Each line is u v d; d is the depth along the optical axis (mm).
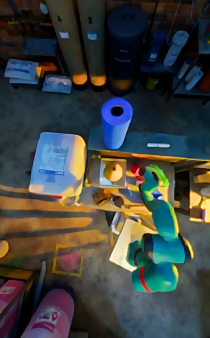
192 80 1777
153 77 2123
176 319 1600
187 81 1942
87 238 1804
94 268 1733
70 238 1811
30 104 2228
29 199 1930
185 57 1858
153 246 502
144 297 1654
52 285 1656
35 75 2060
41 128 2137
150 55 1630
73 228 1834
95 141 609
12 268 1748
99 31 1379
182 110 2115
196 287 1655
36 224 1861
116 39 1371
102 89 2195
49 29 1700
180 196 1566
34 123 2158
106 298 1665
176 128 2061
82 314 1641
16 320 1386
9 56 2148
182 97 2158
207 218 1007
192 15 1419
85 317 1635
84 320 1629
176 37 1435
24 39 1733
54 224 1853
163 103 2149
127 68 1680
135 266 922
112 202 1111
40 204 1911
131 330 1594
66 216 1868
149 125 2085
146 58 1714
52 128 2131
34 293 1702
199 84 1880
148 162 1165
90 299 1669
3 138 2126
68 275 1727
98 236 1804
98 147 603
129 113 368
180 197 1564
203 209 1001
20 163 2038
